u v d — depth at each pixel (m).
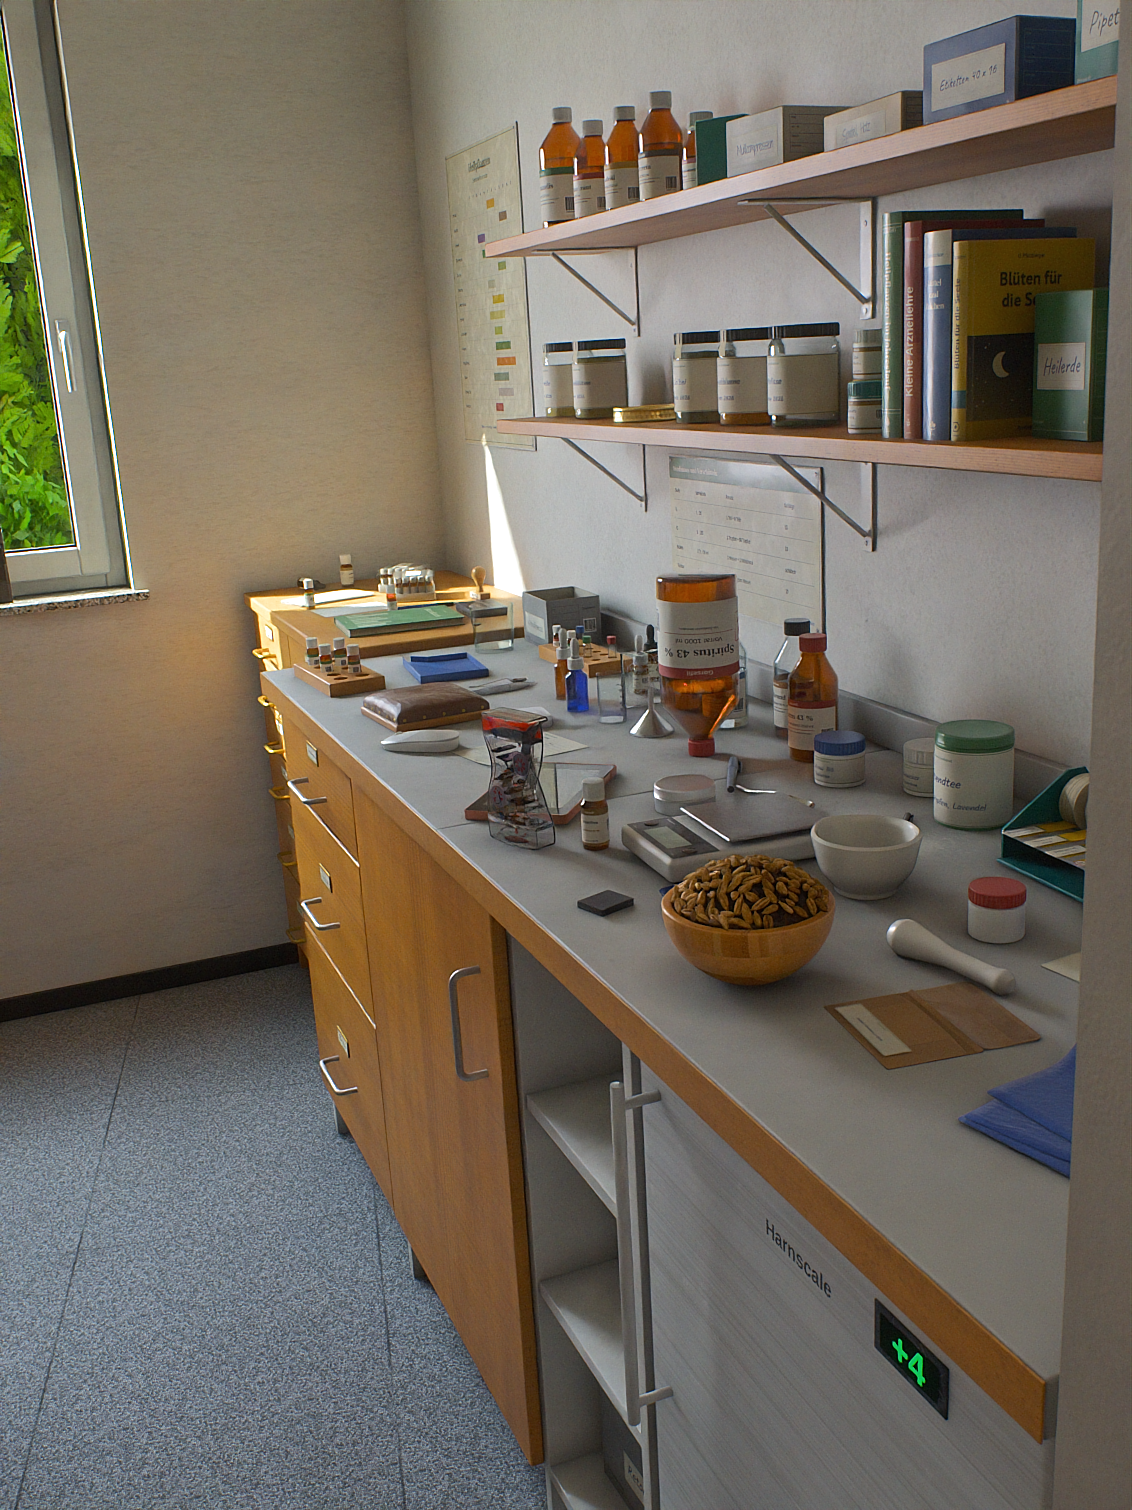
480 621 2.749
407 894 1.862
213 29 3.006
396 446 3.359
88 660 3.208
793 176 1.490
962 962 1.149
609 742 1.923
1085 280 1.363
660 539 2.371
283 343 3.209
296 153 3.126
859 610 1.862
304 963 3.518
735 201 1.658
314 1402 2.033
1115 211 0.532
